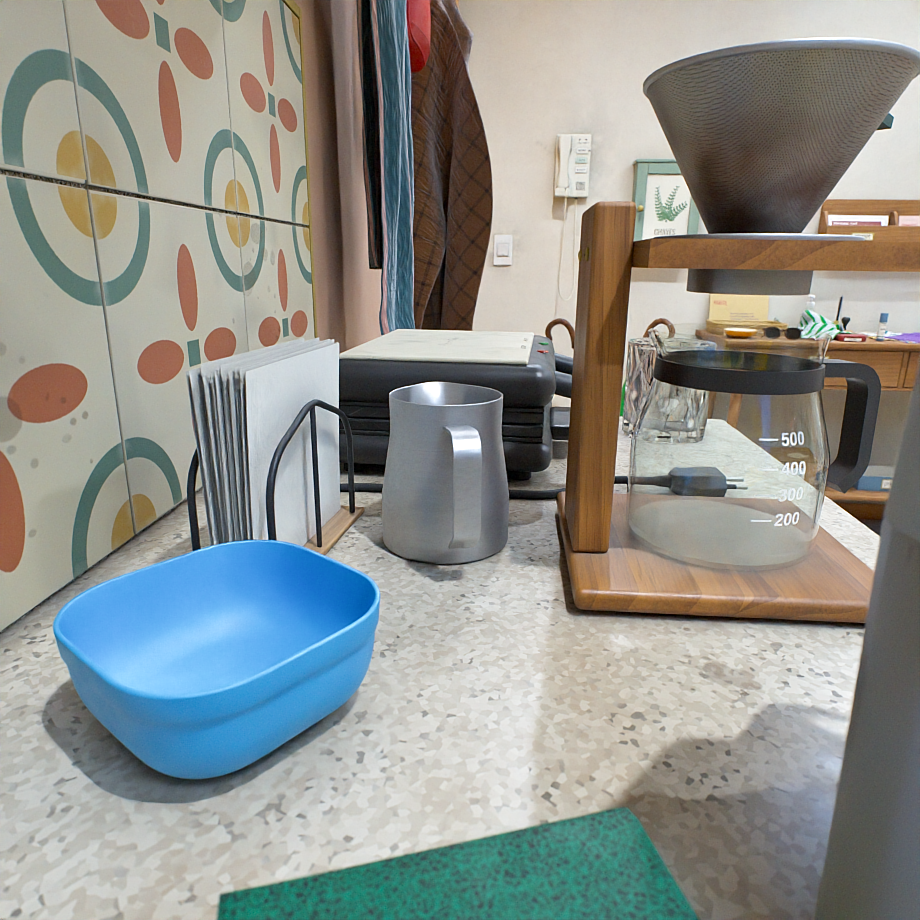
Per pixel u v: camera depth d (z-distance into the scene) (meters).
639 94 2.503
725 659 0.293
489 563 0.383
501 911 0.142
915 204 2.532
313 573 0.287
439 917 0.141
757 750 0.238
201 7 0.467
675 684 0.275
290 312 0.676
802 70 0.271
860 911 0.138
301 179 0.697
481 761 0.231
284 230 0.651
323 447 0.413
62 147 0.330
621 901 0.144
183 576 0.282
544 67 2.499
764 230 0.319
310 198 0.727
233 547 0.295
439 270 1.404
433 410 0.359
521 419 0.508
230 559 0.295
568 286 2.716
